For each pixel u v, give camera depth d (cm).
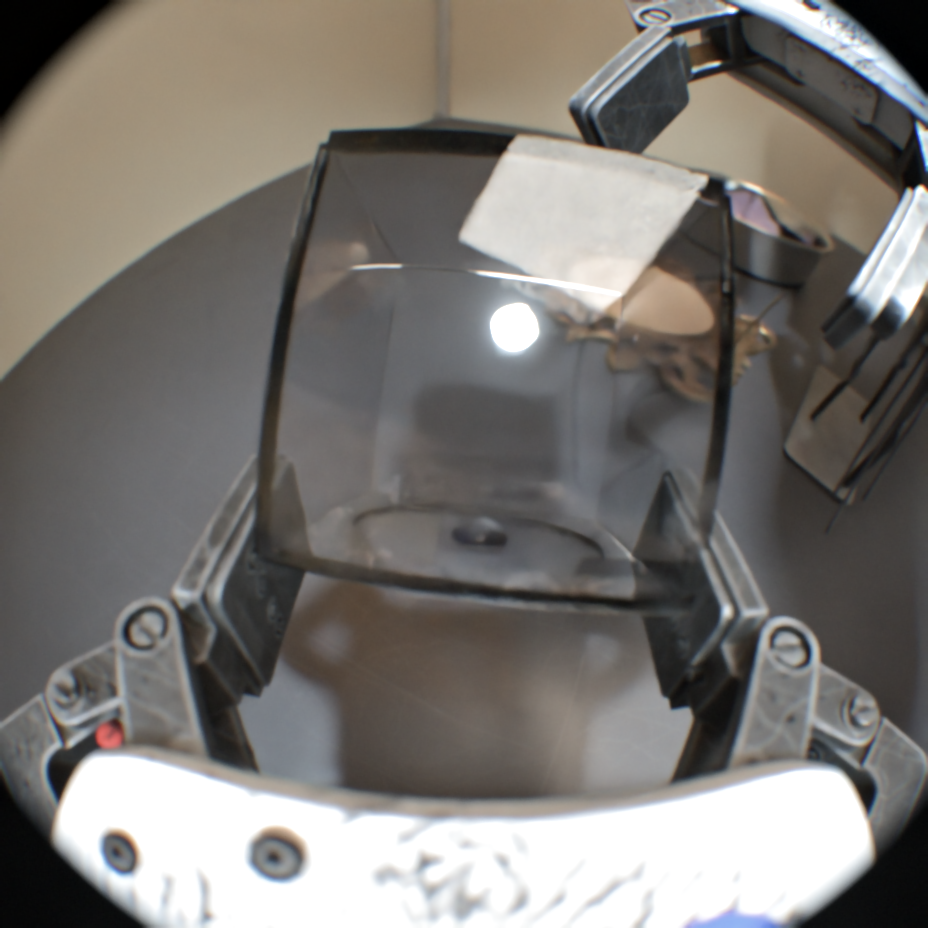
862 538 22.9
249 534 7.2
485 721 17.7
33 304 33.5
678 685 7.2
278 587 8.5
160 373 31.2
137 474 25.1
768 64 8.2
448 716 17.8
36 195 26.6
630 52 7.3
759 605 5.9
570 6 55.8
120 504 23.6
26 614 17.6
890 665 17.0
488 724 17.6
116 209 39.1
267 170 58.7
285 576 8.9
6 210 23.4
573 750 16.8
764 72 8.3
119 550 21.6
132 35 23.5
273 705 17.5
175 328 35.0
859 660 17.7
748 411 29.8
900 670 16.6
